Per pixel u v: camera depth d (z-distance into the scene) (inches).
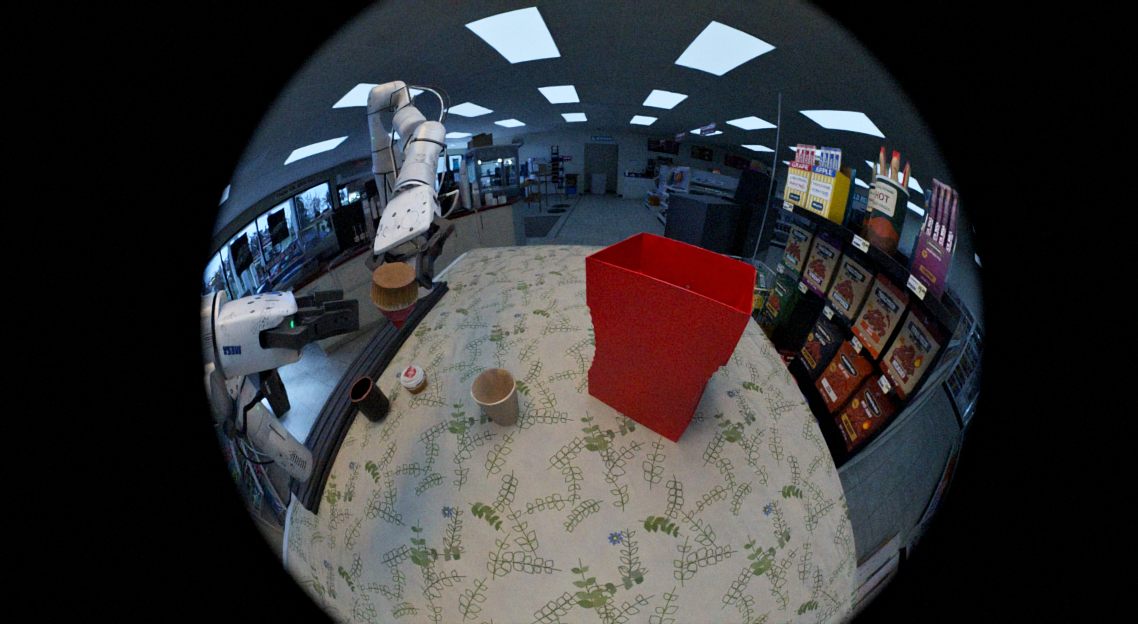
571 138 282.98
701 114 129.17
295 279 87.14
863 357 17.88
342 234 61.41
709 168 284.76
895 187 6.15
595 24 33.25
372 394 14.10
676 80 75.69
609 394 17.81
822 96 30.27
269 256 103.48
